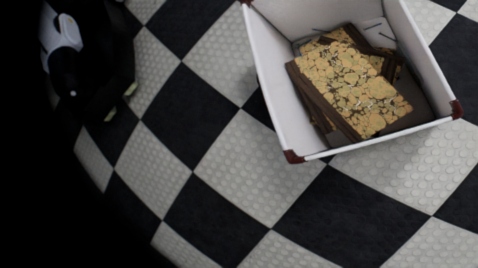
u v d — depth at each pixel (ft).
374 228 2.345
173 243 2.099
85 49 2.402
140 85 2.819
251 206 2.384
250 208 2.375
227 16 3.133
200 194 2.392
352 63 2.334
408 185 2.508
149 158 2.497
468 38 3.018
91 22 2.542
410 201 2.450
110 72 2.300
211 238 2.195
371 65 2.391
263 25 2.380
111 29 2.492
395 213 2.406
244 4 2.076
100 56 2.368
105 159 2.424
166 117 2.691
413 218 2.387
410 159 2.598
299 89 2.413
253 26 2.137
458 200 2.449
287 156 1.679
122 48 2.598
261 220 2.332
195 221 2.259
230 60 2.940
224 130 2.667
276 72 2.230
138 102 2.740
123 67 2.487
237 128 2.679
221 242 2.188
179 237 2.147
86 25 2.529
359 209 2.417
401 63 2.635
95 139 2.512
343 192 2.477
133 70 2.663
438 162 2.586
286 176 2.520
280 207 2.398
